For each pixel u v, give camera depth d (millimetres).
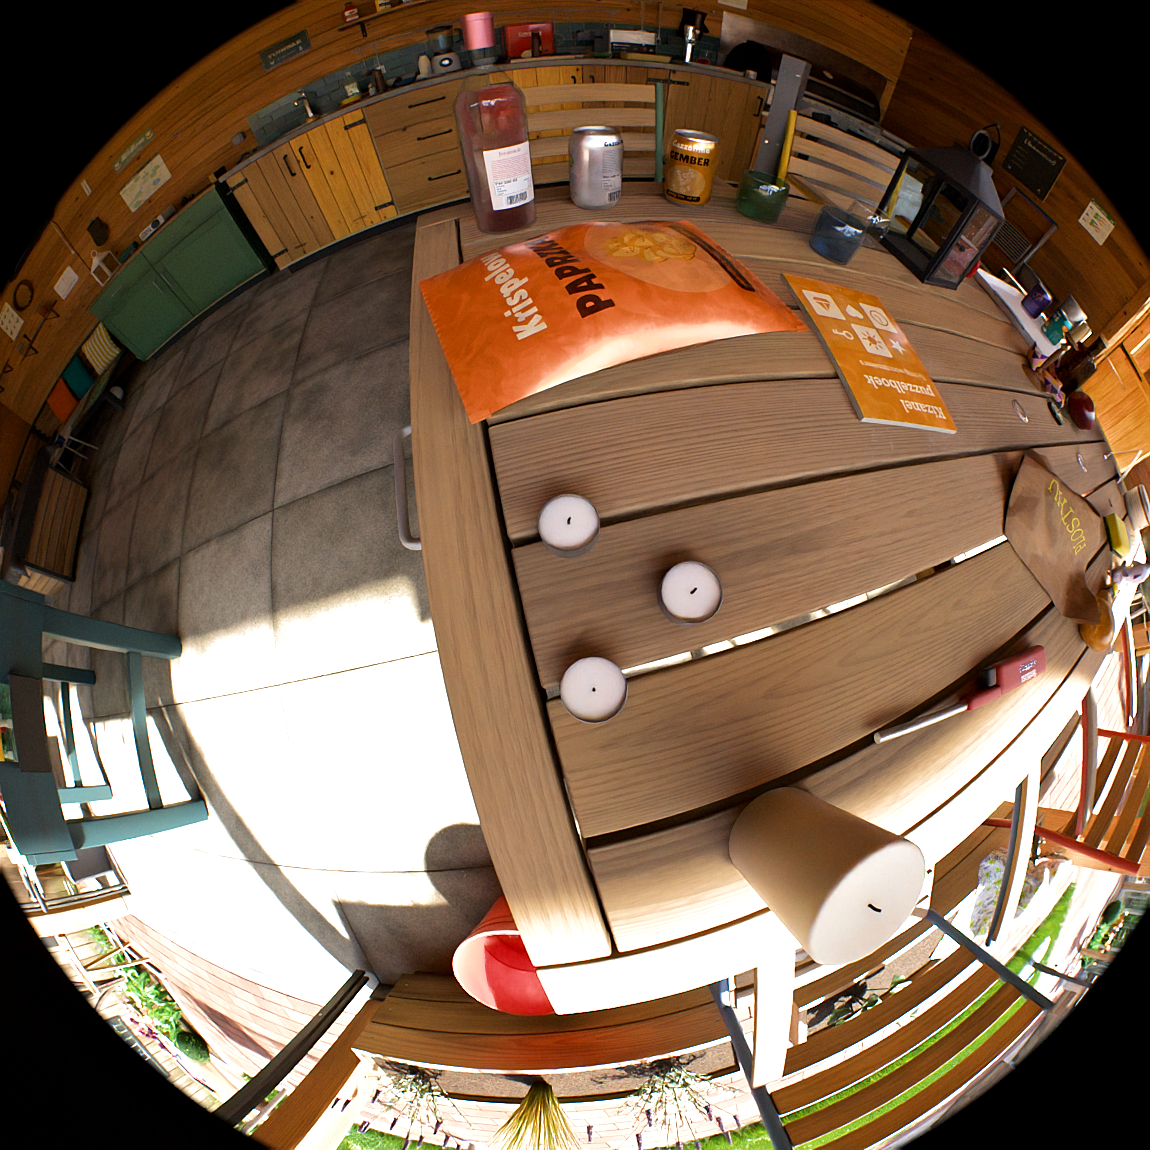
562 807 212
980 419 285
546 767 217
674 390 278
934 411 274
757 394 277
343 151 844
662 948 186
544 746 220
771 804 190
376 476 1095
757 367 284
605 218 346
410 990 625
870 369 282
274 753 897
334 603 1004
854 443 268
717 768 216
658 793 213
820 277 327
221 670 952
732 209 364
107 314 746
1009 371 318
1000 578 240
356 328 1272
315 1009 629
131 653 712
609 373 280
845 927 98
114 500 1148
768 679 228
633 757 218
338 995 545
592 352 233
